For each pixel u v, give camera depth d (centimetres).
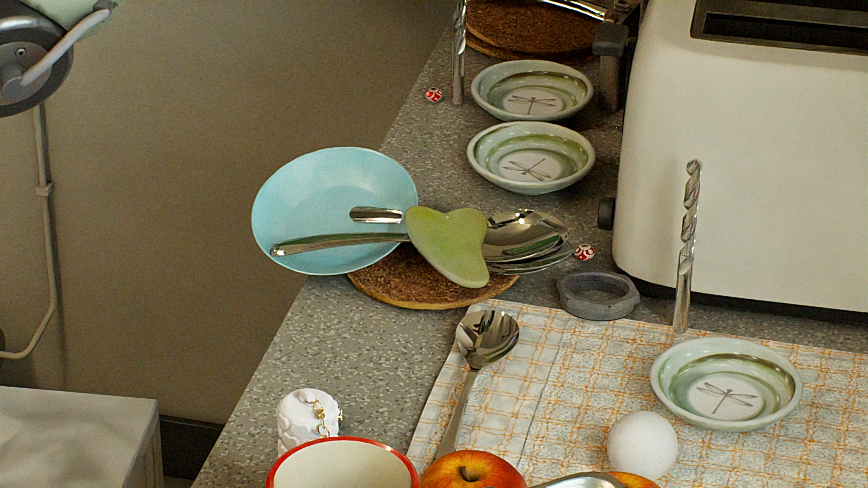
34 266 268.4
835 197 142.3
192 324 267.0
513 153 165.4
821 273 145.3
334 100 245.5
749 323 147.9
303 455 120.0
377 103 244.3
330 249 152.7
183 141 253.4
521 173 162.9
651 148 144.2
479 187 162.8
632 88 144.5
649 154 144.5
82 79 252.4
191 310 265.9
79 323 271.3
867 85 138.3
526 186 158.8
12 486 143.1
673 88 141.4
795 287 146.3
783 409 134.8
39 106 255.8
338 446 120.6
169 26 245.8
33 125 257.4
